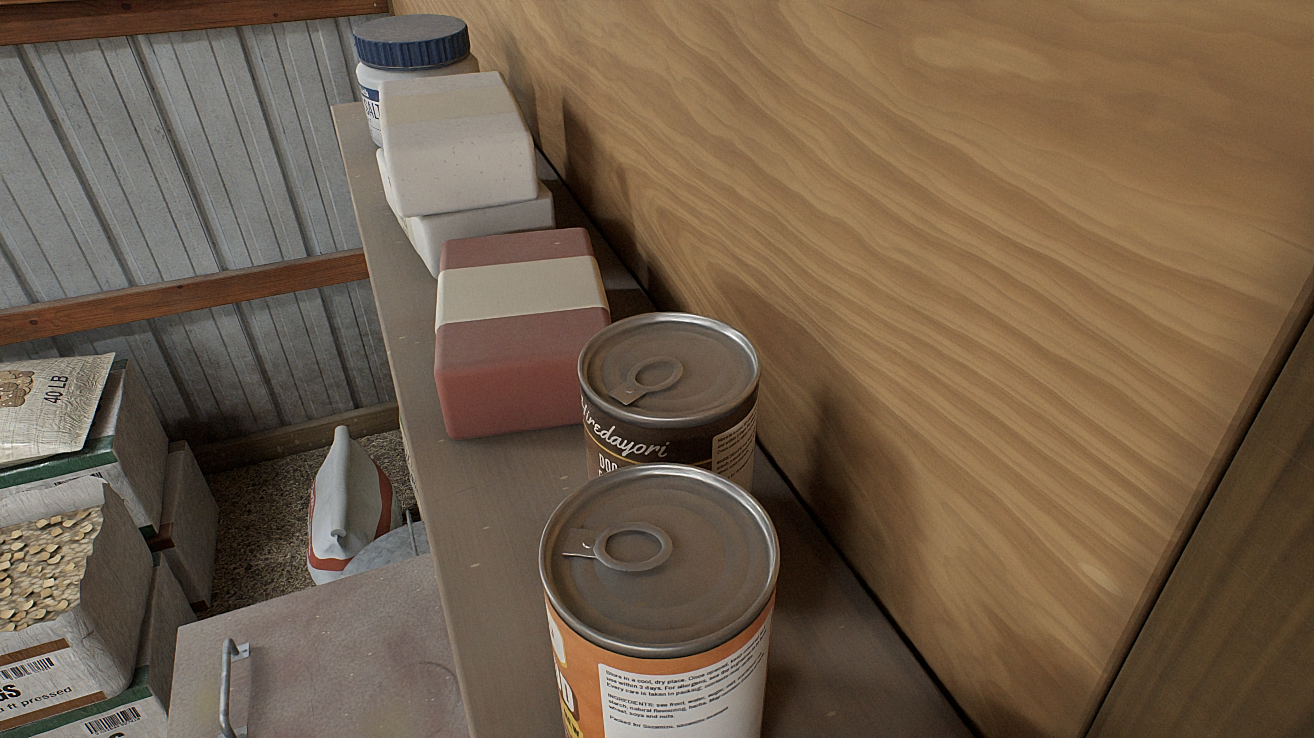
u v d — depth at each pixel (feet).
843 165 1.052
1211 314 0.634
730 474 1.101
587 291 1.614
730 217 1.416
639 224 1.904
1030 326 0.811
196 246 7.548
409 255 2.105
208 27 6.558
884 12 0.910
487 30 3.094
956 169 0.858
